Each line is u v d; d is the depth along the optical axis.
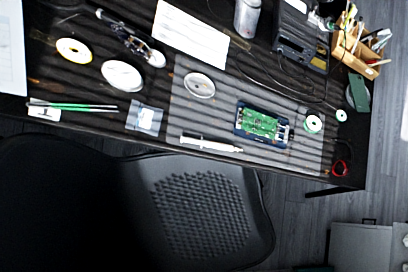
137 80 0.528
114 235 0.628
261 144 0.714
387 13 1.960
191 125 0.605
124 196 0.684
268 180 1.384
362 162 0.966
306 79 0.803
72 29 0.482
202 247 0.830
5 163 0.411
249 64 0.690
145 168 0.721
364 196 1.848
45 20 0.460
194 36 0.602
